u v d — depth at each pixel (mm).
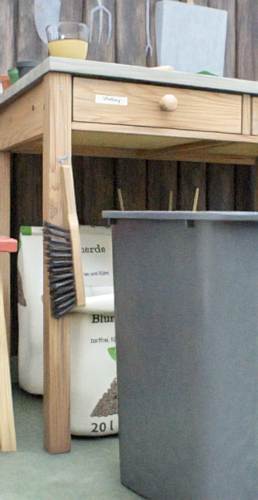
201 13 1882
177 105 1294
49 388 1202
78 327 1288
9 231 1650
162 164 1923
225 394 907
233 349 908
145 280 983
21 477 1103
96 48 1807
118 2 1837
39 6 1671
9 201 1646
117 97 1233
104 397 1288
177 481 949
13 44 1706
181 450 937
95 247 1661
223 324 890
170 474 962
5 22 1685
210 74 1753
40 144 1698
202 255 880
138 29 1863
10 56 1700
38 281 1567
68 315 1210
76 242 1163
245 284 911
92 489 1059
